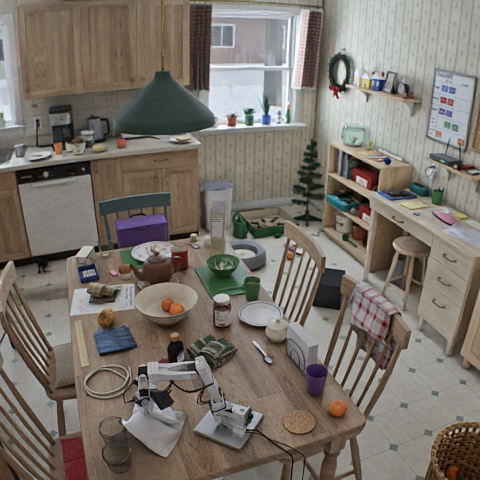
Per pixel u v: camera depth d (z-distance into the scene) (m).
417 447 2.214
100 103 3.795
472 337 2.622
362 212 3.852
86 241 3.735
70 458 1.486
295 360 1.632
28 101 3.505
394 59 3.427
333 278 3.320
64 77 3.298
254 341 1.734
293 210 4.961
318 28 4.132
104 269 2.158
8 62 3.339
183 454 1.250
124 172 3.626
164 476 1.176
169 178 3.814
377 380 2.665
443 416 2.407
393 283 3.659
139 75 3.548
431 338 3.046
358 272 3.816
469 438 1.875
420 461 2.133
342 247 4.192
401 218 3.072
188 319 1.840
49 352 2.035
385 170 3.417
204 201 4.262
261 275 3.698
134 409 1.352
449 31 2.829
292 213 4.884
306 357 1.550
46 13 2.997
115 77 3.478
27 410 1.462
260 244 4.191
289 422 1.379
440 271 2.798
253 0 3.906
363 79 3.658
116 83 3.498
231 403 1.327
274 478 2.031
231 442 1.288
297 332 1.587
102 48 3.320
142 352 1.639
